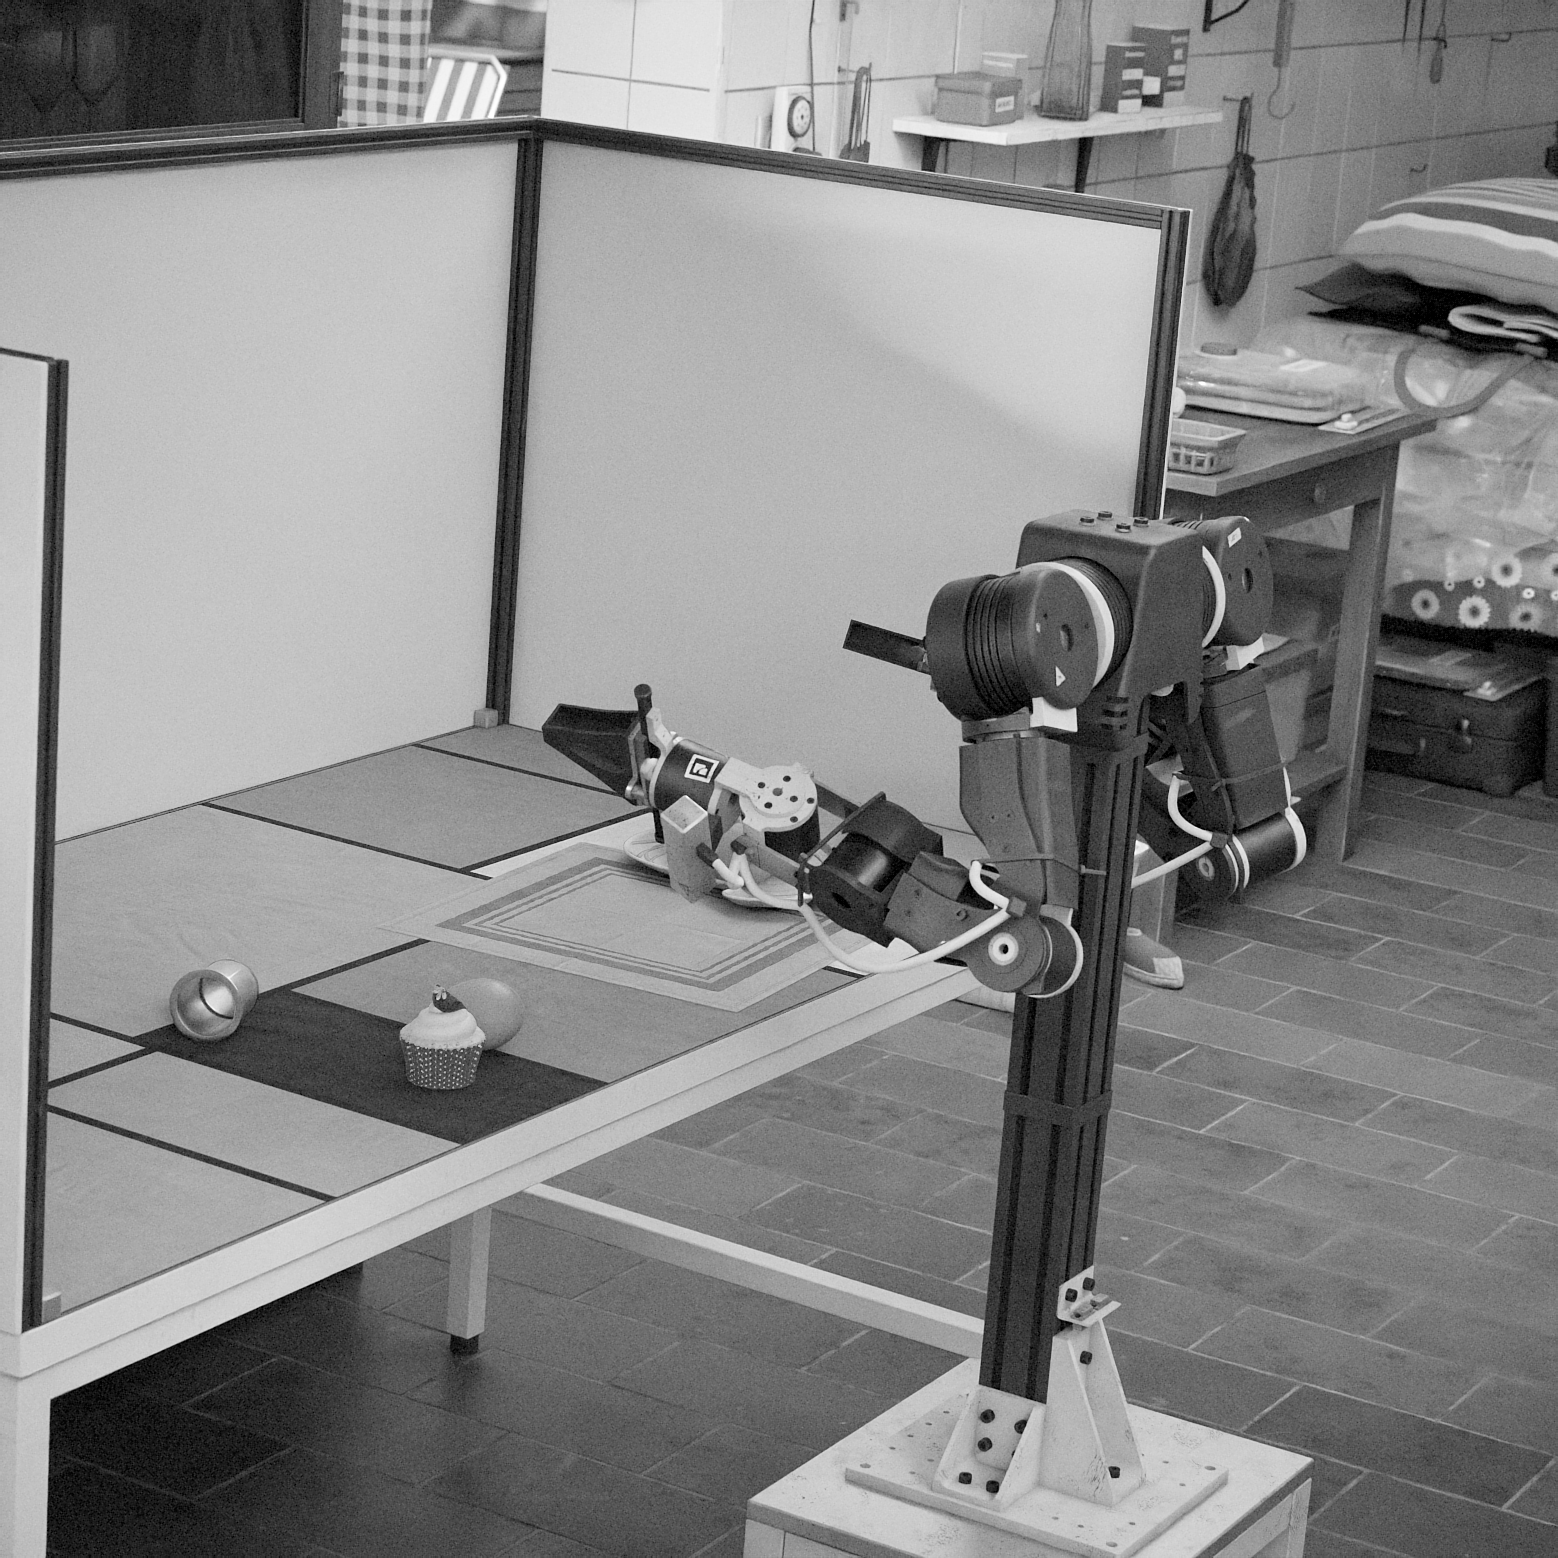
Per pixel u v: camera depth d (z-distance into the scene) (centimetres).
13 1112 262.2
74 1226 285.3
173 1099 312.2
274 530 396.3
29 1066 261.5
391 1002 339.2
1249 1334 471.8
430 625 421.7
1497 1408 455.8
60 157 356.6
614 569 423.0
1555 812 720.0
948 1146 526.7
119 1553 395.2
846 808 290.3
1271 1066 568.8
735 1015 342.7
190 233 376.6
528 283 421.5
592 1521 410.2
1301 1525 323.7
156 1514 404.2
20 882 258.1
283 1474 415.4
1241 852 313.3
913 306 397.6
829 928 369.1
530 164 417.1
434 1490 414.4
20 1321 265.9
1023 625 279.3
